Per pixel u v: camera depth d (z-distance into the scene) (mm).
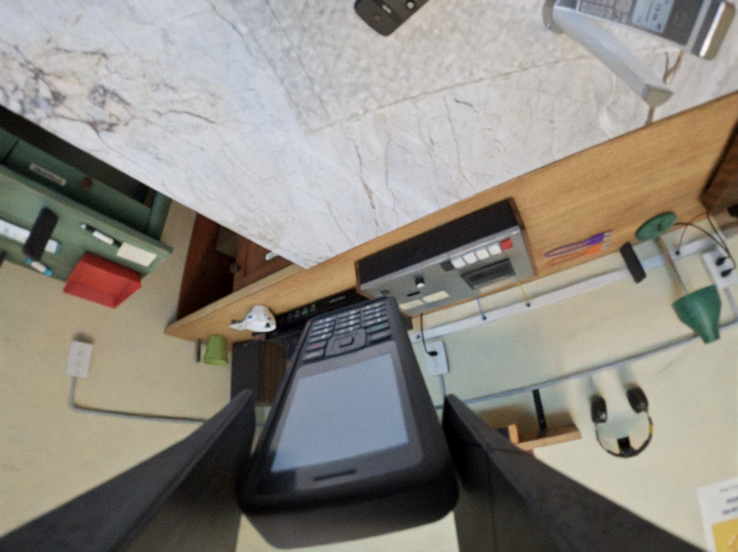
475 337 1070
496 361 1000
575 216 686
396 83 345
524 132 424
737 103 357
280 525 59
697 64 287
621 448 684
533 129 419
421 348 1167
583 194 610
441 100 374
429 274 698
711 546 447
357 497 58
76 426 753
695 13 123
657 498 584
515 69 328
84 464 726
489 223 611
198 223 1455
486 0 254
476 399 974
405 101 369
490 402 961
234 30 265
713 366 616
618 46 206
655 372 711
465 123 409
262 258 964
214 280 1447
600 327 848
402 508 58
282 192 502
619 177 560
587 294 904
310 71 320
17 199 503
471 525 60
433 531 881
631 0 169
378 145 436
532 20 270
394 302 170
